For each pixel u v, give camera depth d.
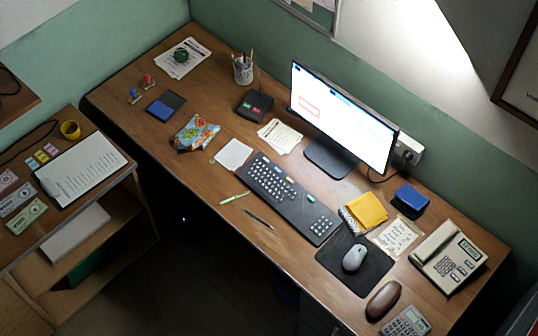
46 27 2.220
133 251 2.889
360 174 2.341
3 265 2.130
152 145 2.420
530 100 1.656
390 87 2.081
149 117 2.500
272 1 2.263
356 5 1.940
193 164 2.368
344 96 2.072
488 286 2.446
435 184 2.257
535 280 2.188
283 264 2.130
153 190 3.048
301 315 2.363
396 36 1.897
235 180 2.326
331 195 2.288
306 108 2.309
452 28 1.709
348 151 2.291
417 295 2.065
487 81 1.742
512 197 1.986
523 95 1.663
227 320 2.777
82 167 2.356
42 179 2.311
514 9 1.521
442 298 2.058
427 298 2.058
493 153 1.916
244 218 2.233
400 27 1.859
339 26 2.072
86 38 2.405
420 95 1.996
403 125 2.166
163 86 2.595
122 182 2.679
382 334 1.986
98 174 2.338
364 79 2.159
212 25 2.724
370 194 2.271
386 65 2.023
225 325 2.764
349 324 2.008
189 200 2.729
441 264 2.090
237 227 2.212
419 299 2.057
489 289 2.455
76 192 2.293
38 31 2.203
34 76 2.314
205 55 2.694
